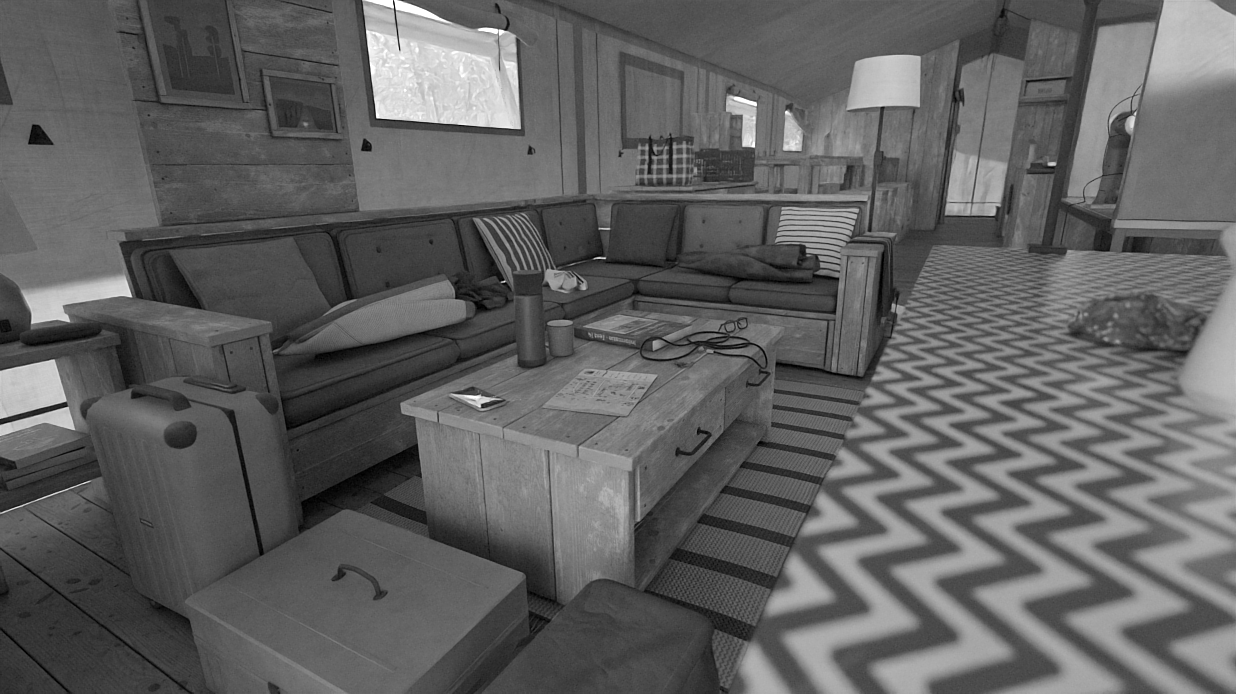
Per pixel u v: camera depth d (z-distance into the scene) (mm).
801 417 2443
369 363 1953
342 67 2646
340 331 1928
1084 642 218
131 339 1667
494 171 3576
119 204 2014
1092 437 381
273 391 1614
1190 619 228
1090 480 329
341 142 2536
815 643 220
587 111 4337
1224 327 406
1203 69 2094
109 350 1618
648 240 3713
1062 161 1124
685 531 1568
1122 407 426
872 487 326
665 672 896
